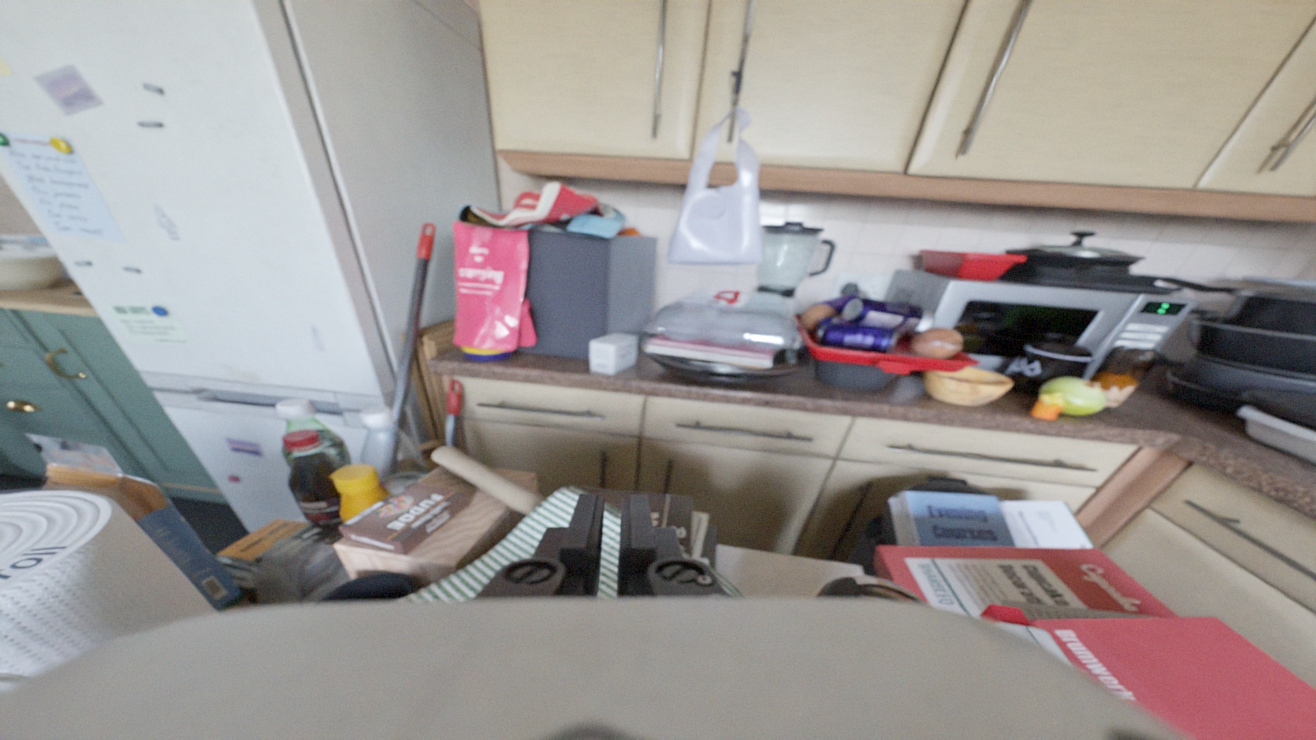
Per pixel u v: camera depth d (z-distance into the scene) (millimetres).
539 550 96
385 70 738
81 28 568
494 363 828
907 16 686
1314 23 643
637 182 1135
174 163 653
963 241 1117
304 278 736
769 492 940
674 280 1268
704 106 787
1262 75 675
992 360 937
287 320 790
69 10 558
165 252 741
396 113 777
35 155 672
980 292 863
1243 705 321
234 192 667
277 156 628
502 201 1210
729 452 894
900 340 885
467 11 912
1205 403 864
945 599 492
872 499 915
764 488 935
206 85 587
